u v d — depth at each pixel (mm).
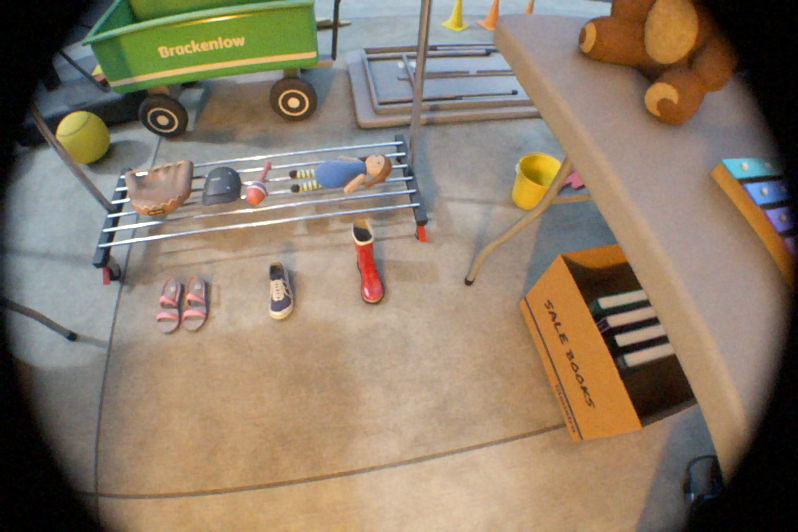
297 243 1183
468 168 1404
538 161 1268
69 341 961
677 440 888
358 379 960
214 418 886
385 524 781
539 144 1503
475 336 1038
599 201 392
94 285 1065
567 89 450
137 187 1031
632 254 352
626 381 976
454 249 1197
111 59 1097
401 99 1518
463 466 856
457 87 1623
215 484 803
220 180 1077
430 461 860
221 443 855
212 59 1206
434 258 1175
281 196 1288
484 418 919
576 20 578
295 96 1402
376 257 1167
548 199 797
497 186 1359
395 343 1017
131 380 919
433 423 908
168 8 1328
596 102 439
